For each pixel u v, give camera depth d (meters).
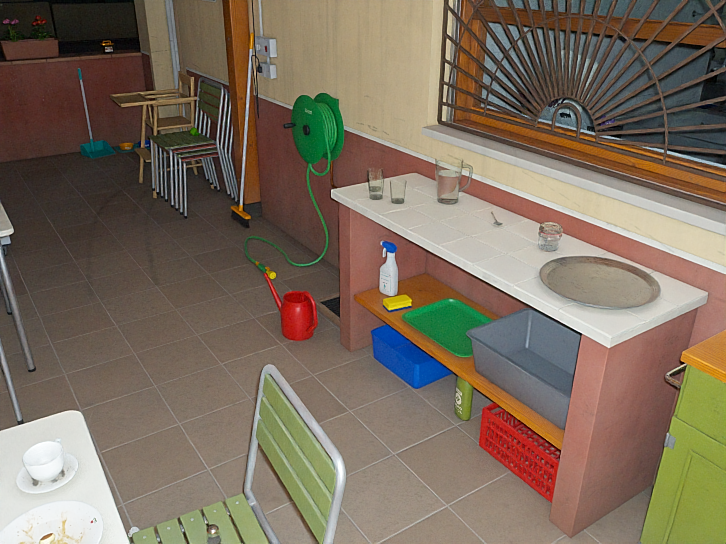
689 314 2.139
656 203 2.165
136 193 5.506
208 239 4.626
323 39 3.704
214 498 2.423
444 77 3.069
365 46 3.382
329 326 3.551
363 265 3.152
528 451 2.649
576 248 2.431
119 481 2.499
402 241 3.236
